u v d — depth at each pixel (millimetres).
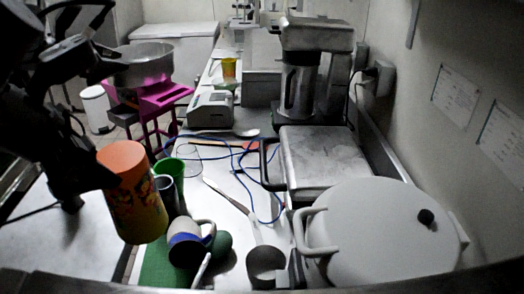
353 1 1118
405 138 756
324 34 856
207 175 844
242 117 1144
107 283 151
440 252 358
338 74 954
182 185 729
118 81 1660
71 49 211
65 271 512
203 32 2707
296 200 645
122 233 348
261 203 754
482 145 452
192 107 1022
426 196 460
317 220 426
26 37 168
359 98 1112
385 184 487
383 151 832
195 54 2837
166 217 388
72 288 143
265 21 2539
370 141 932
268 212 728
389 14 813
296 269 456
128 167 301
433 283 151
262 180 691
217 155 929
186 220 603
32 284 140
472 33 461
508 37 370
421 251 361
